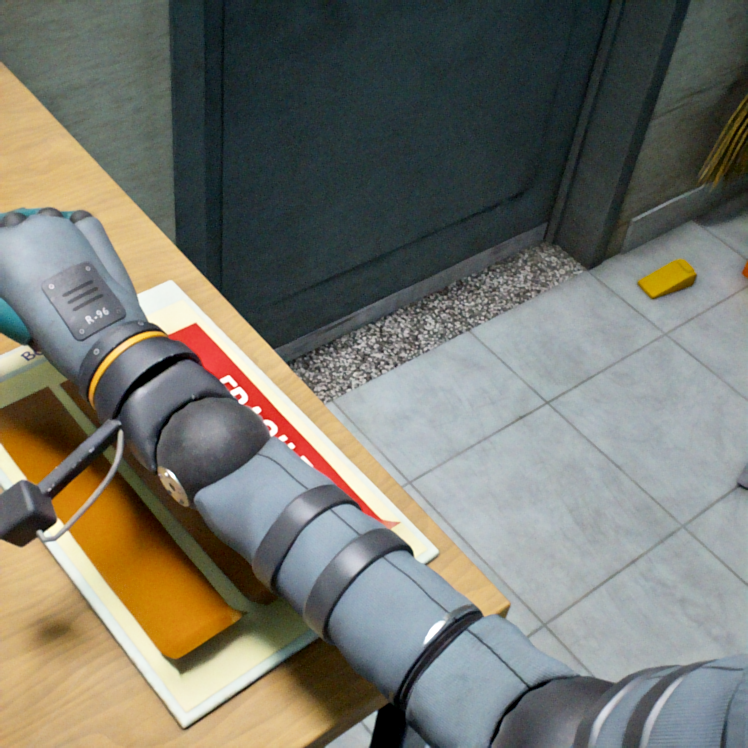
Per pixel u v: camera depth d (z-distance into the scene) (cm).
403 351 191.3
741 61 197.8
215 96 139.1
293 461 58.1
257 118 145.8
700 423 187.6
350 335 192.6
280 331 179.8
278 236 163.8
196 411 59.7
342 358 188.6
